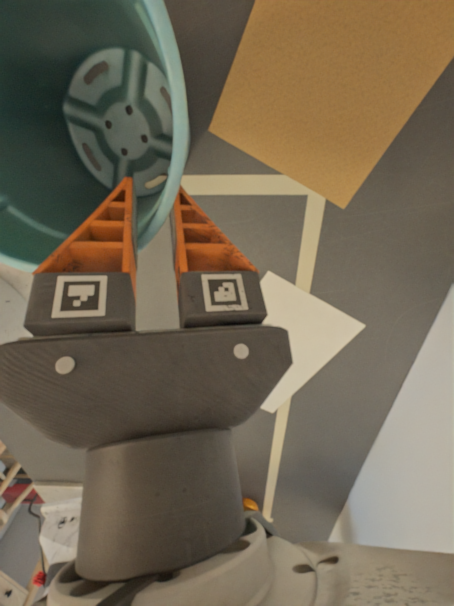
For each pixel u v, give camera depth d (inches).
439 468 13.36
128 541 2.55
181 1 8.19
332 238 11.69
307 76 8.81
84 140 10.19
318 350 15.03
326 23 8.18
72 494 25.38
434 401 13.63
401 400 16.26
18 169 7.82
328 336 14.47
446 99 9.06
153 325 14.79
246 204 11.15
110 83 9.25
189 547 2.57
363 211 11.03
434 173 10.19
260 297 4.59
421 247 11.69
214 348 3.90
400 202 10.78
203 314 4.22
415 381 15.02
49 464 23.64
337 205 10.96
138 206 9.80
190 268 5.41
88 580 2.62
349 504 23.55
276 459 21.21
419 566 2.61
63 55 8.33
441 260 11.95
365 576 2.56
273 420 18.63
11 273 12.94
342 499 24.03
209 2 8.17
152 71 9.01
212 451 3.13
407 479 15.76
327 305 13.45
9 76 7.39
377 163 10.10
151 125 9.69
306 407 17.71
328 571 2.91
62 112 9.55
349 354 15.11
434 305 13.16
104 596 2.30
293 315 13.88
